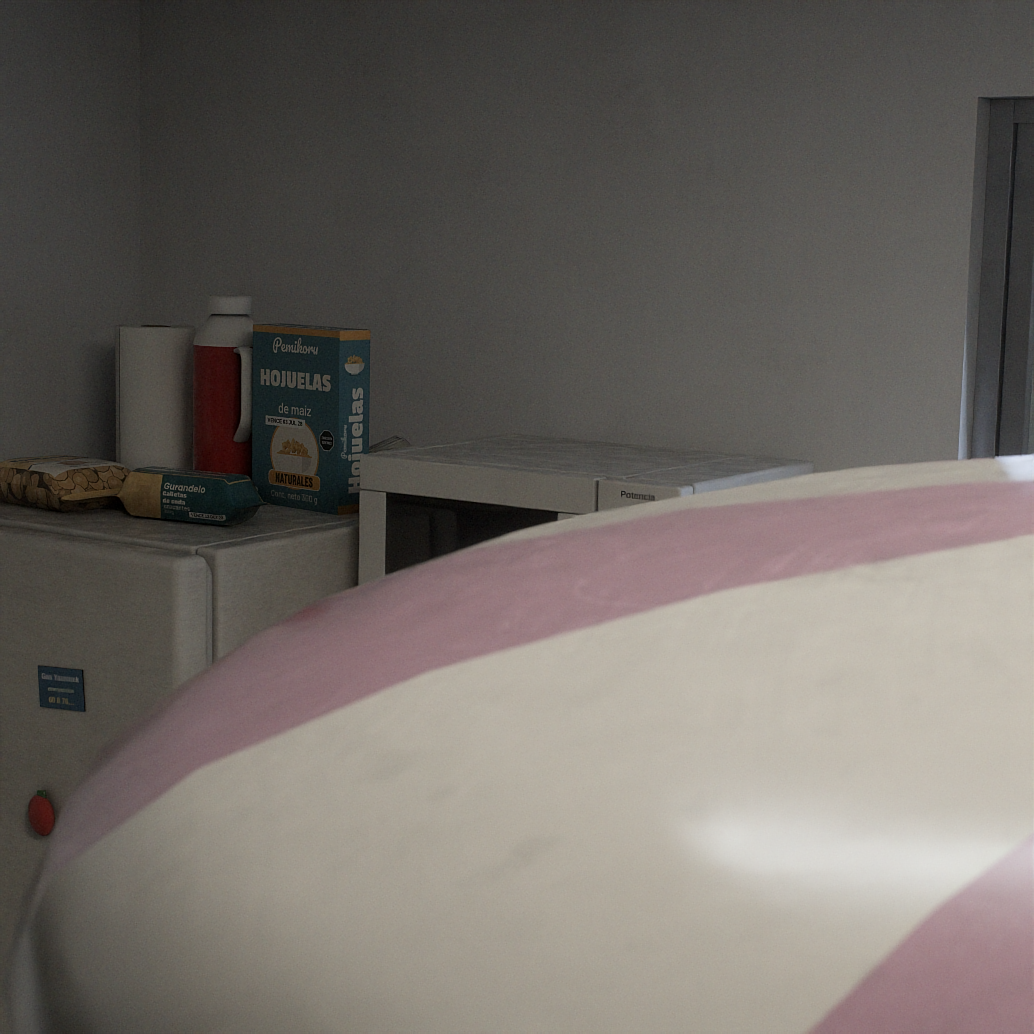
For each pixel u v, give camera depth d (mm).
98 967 266
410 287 2851
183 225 3079
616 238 2655
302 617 412
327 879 254
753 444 2574
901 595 308
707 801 244
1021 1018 193
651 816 244
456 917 235
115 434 3129
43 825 2423
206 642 2325
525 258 2738
